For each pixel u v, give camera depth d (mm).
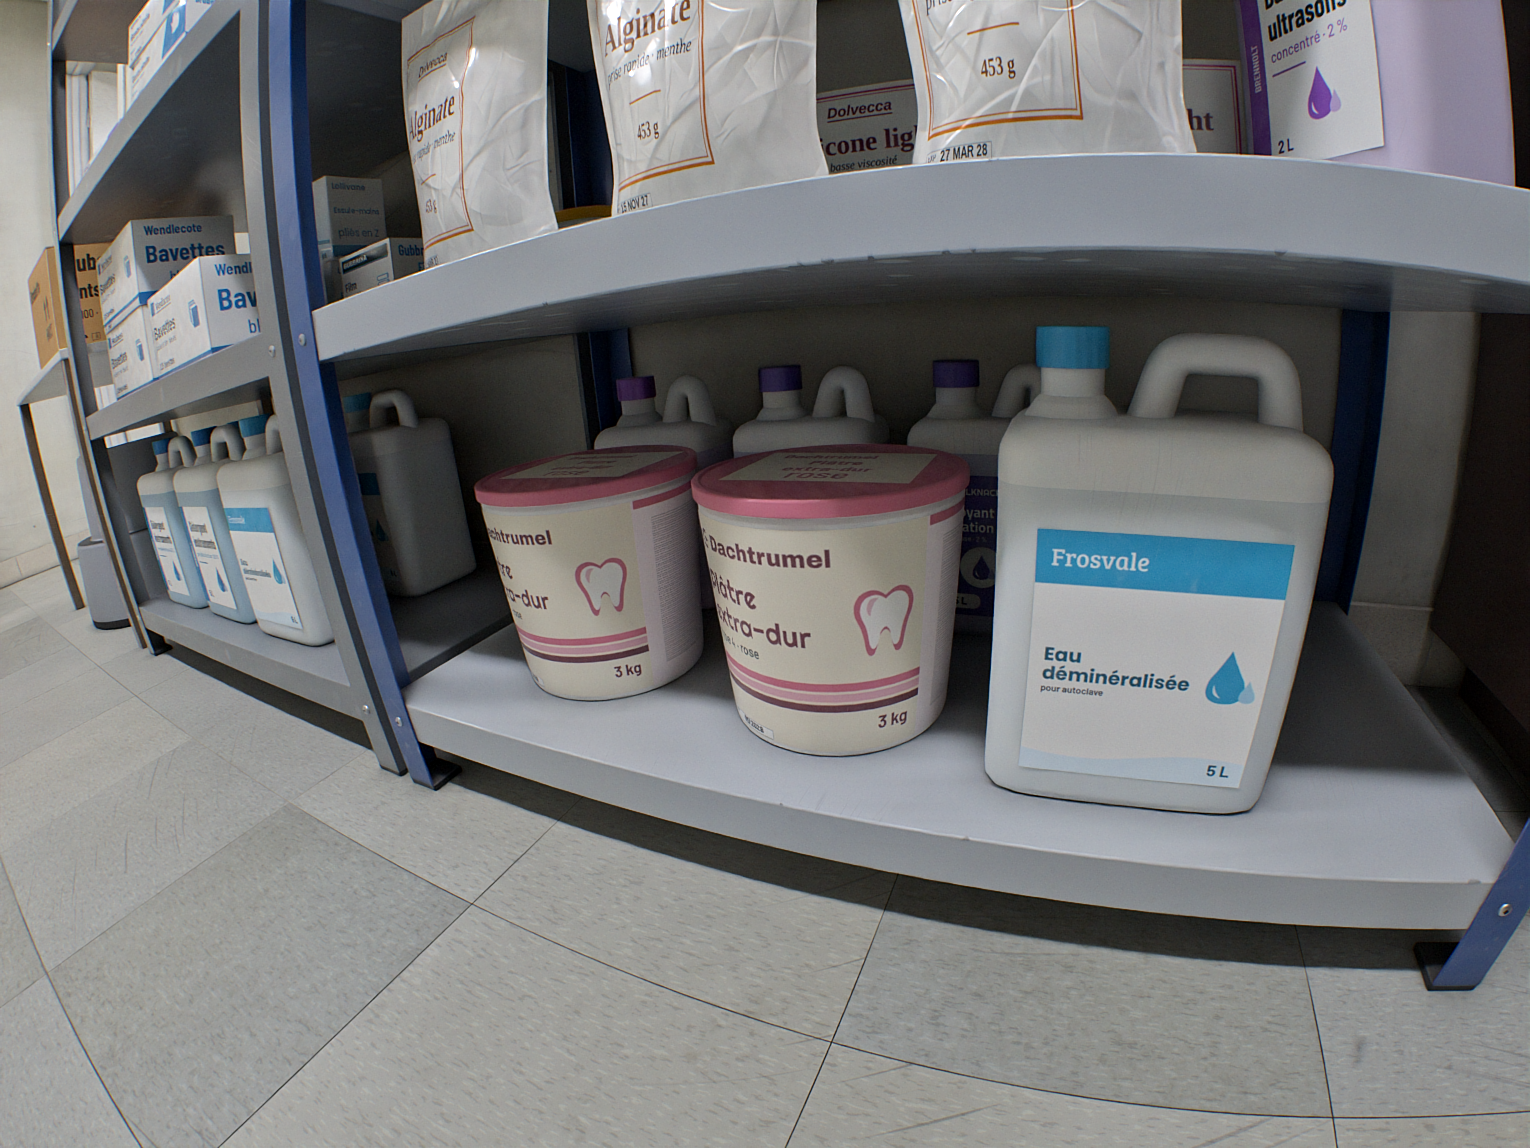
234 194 816
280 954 393
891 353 734
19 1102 212
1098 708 363
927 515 410
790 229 293
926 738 478
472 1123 292
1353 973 316
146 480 825
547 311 401
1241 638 318
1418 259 192
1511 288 189
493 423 997
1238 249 224
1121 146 272
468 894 471
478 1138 283
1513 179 194
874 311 724
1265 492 290
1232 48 476
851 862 417
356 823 549
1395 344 514
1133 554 327
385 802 581
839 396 639
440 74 392
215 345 608
